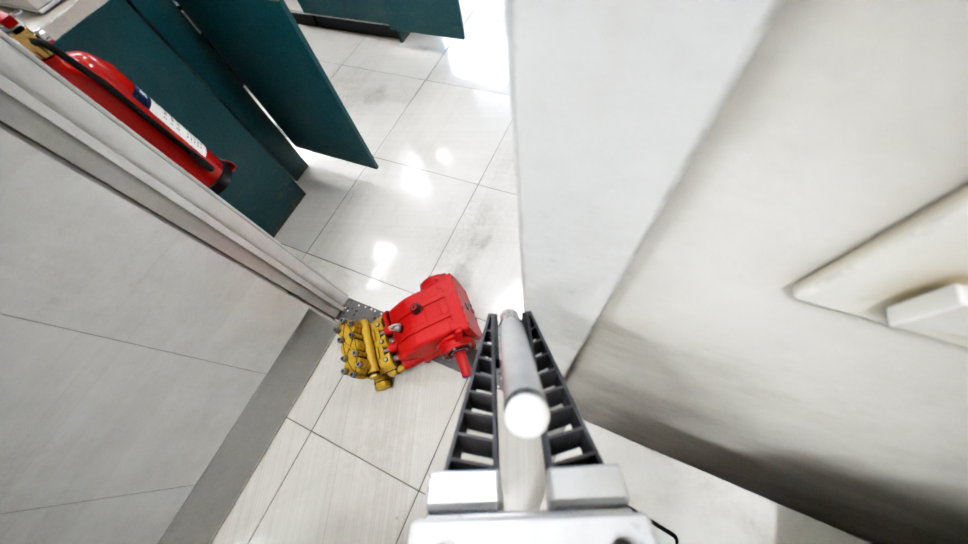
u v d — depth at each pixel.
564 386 0.142
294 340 1.158
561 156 0.108
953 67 0.064
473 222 1.504
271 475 1.175
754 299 0.151
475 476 0.113
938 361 0.138
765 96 0.081
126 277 0.680
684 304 0.179
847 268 0.107
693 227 0.128
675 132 0.086
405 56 2.058
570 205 0.128
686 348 0.229
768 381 0.222
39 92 0.536
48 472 0.665
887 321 0.119
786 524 0.341
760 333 0.174
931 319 0.098
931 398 0.164
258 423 1.128
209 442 0.979
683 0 0.063
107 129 0.618
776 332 0.168
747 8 0.060
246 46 1.161
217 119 1.235
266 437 1.183
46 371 0.617
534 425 0.079
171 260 0.743
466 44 2.034
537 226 0.150
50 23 0.838
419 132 1.776
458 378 1.232
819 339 0.158
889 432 0.216
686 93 0.077
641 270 0.167
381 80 1.992
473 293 1.364
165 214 0.741
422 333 1.101
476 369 0.155
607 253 0.146
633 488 0.369
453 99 1.848
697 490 0.361
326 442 1.197
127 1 1.021
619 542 0.088
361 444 1.181
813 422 0.254
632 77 0.078
